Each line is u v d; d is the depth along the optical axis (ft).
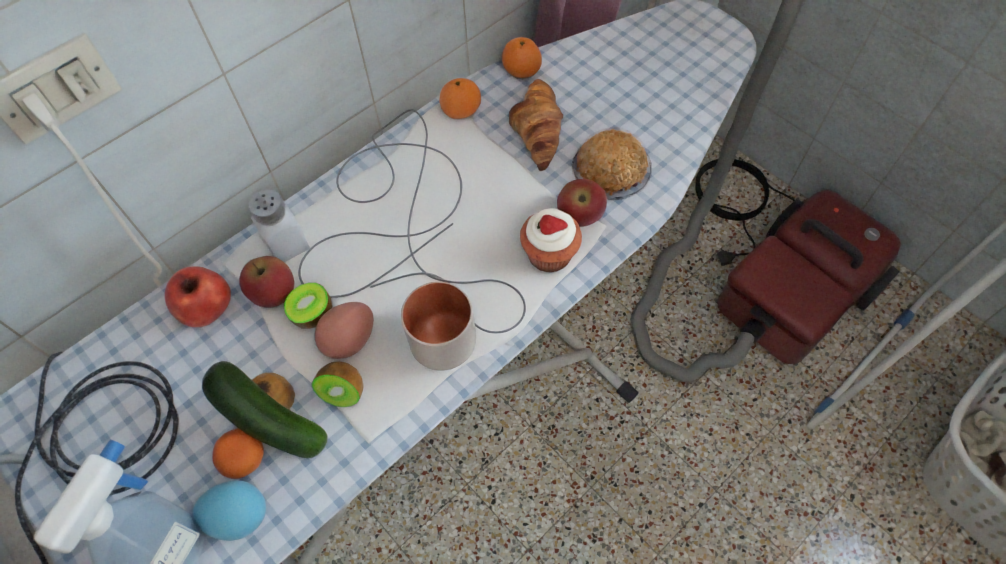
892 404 5.710
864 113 5.655
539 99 3.244
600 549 5.213
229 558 2.476
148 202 3.202
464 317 2.876
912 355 5.911
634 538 5.247
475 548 5.230
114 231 3.173
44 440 2.689
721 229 6.537
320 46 3.317
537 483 5.450
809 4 5.423
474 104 3.330
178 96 2.959
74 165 2.829
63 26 2.461
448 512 5.356
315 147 3.731
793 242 5.747
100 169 2.923
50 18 2.415
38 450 2.655
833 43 5.476
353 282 2.997
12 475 2.627
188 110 3.037
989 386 5.316
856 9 5.166
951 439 4.729
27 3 2.336
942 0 4.682
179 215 3.379
